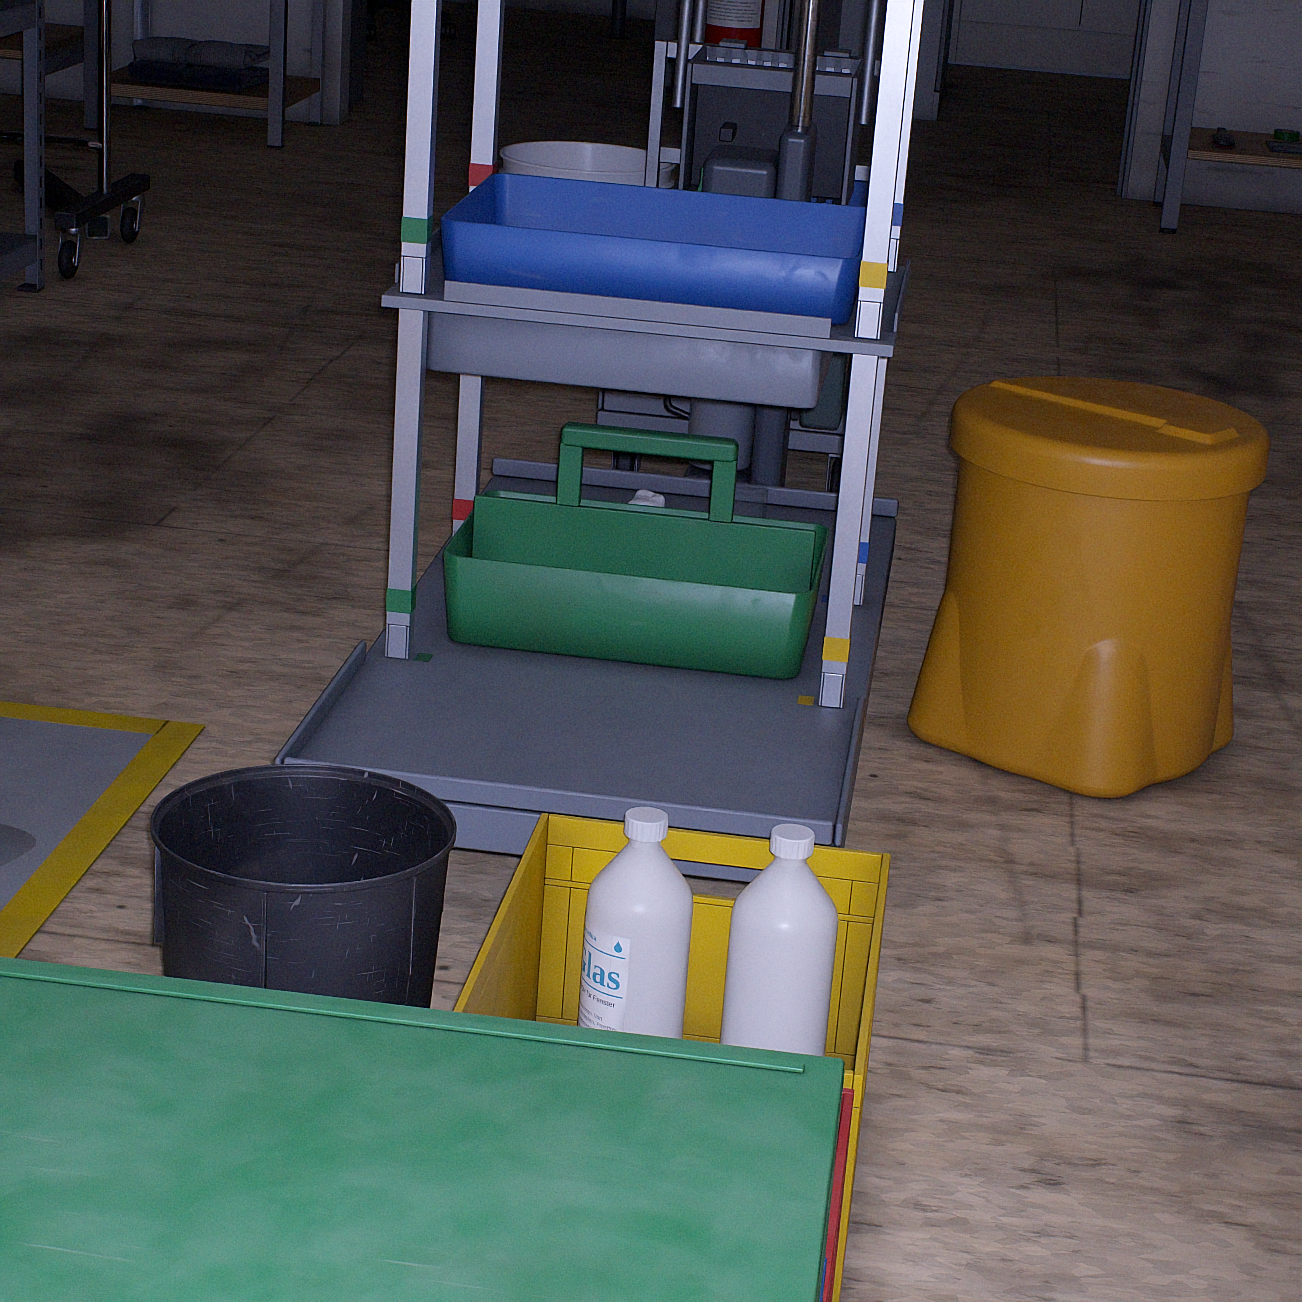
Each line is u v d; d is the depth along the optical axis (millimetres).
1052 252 6120
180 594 3467
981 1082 2385
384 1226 1212
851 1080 1920
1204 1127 2338
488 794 2445
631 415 3955
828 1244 1705
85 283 5116
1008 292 5660
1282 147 6510
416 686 2729
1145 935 2700
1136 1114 2351
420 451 2743
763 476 3563
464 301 2654
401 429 2721
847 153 3967
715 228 2943
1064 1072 2414
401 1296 1161
